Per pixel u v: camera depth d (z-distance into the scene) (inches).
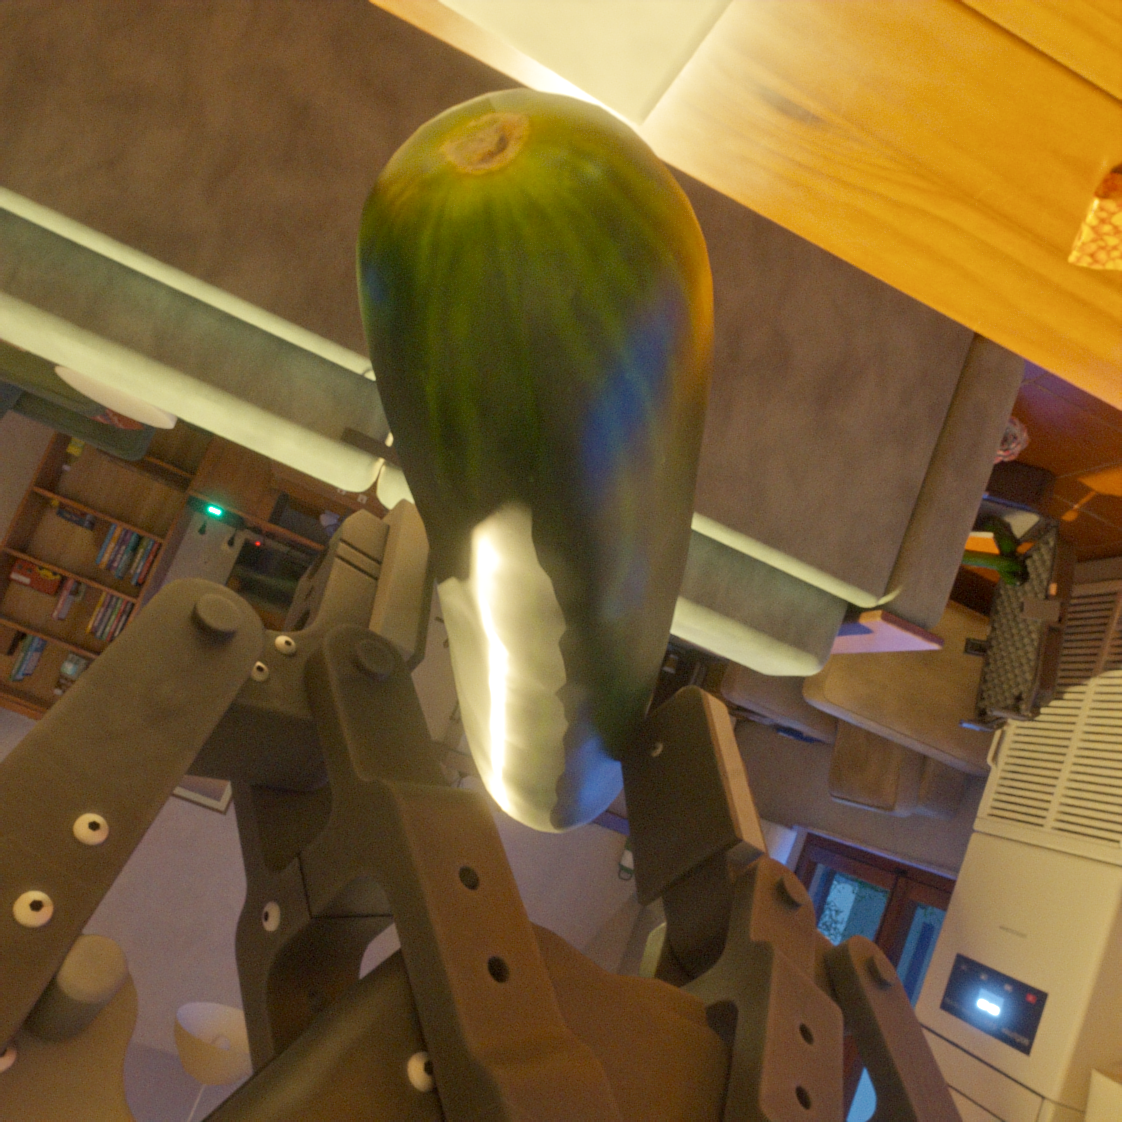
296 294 52.52
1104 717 86.15
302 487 131.27
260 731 3.88
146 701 3.15
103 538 164.77
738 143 16.40
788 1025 4.00
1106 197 13.86
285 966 3.82
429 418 3.02
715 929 5.21
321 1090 2.71
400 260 2.77
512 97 2.81
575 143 2.66
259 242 52.21
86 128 50.51
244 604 3.80
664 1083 3.61
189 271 51.33
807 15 13.41
